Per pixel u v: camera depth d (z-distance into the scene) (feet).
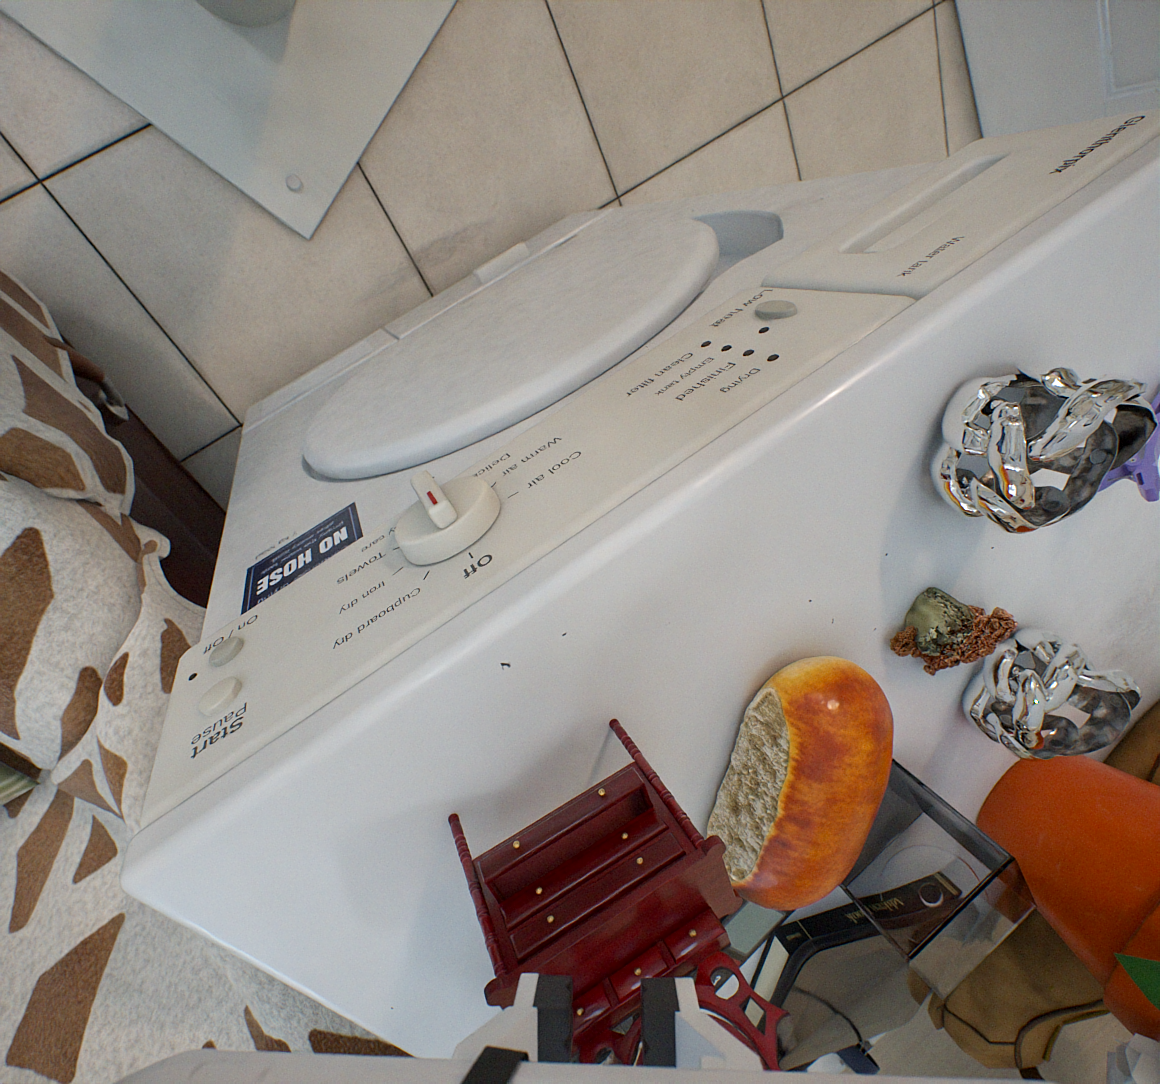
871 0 3.600
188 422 3.054
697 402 0.998
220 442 3.142
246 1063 0.430
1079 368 1.027
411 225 3.113
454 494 1.018
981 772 1.440
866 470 0.921
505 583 0.831
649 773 0.811
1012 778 1.467
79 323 2.752
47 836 1.888
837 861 0.942
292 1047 1.400
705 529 0.843
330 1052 1.425
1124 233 0.948
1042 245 0.902
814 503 0.905
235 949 0.801
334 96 2.768
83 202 2.611
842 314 1.012
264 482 1.915
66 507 1.490
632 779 0.764
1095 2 3.275
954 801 1.442
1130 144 1.034
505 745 0.848
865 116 3.856
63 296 2.698
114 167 2.608
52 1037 1.533
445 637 0.794
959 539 1.073
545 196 3.307
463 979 0.997
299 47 2.661
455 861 0.892
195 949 1.566
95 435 1.679
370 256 3.093
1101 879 1.248
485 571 0.886
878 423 0.895
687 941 0.712
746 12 3.356
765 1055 0.630
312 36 2.664
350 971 0.893
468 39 2.920
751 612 0.939
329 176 2.870
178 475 2.865
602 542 0.806
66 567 1.462
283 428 2.389
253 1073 0.421
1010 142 1.266
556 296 1.826
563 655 0.828
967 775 1.418
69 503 1.510
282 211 2.850
